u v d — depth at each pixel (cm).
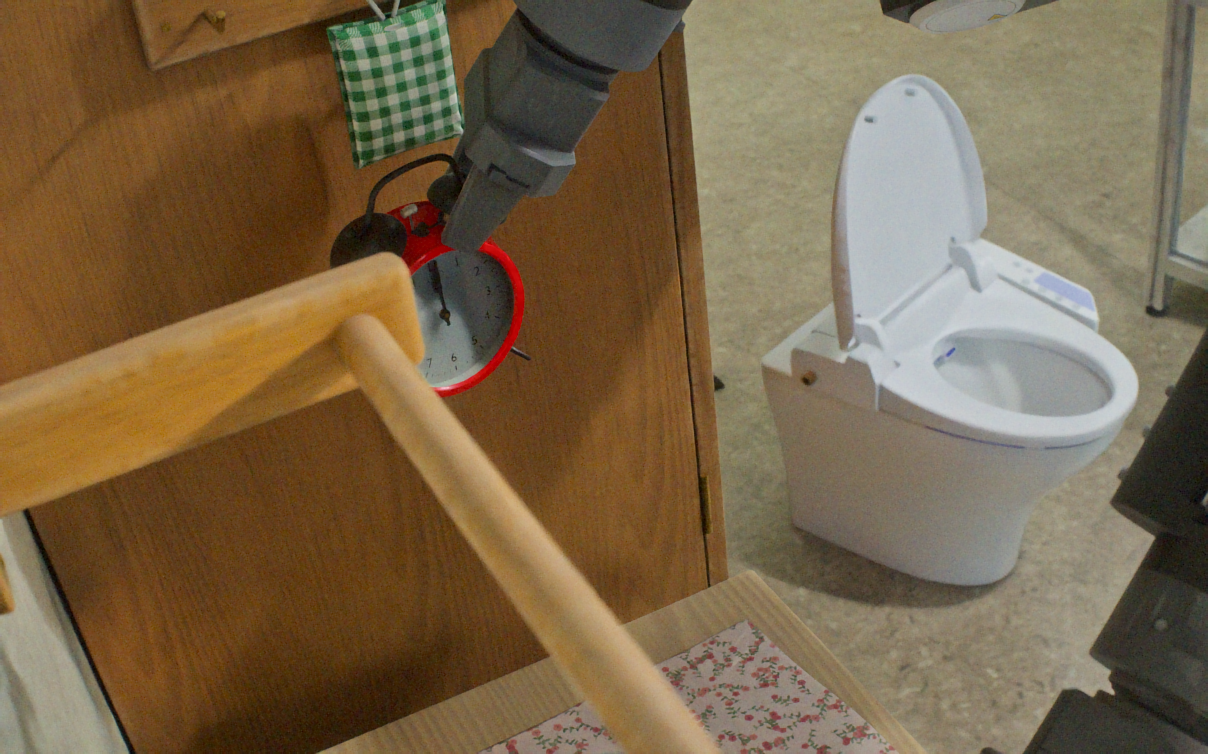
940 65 382.8
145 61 84.4
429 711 105.3
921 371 205.9
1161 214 266.8
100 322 90.7
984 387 221.4
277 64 88.5
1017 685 206.1
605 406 113.2
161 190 88.7
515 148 78.0
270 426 100.2
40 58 81.2
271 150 91.0
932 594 223.4
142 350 49.3
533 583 40.1
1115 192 319.5
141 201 88.4
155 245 90.2
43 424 48.3
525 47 78.2
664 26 77.6
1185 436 59.2
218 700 108.9
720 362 280.0
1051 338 211.3
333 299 51.5
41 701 59.7
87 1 81.0
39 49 81.0
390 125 89.0
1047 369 215.4
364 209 96.0
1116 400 197.2
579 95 78.4
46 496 49.6
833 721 100.6
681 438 118.3
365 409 103.2
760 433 260.9
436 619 115.3
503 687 106.6
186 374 50.1
